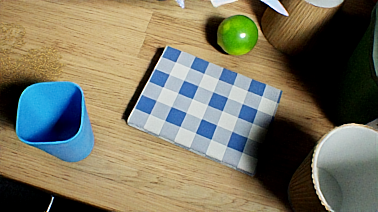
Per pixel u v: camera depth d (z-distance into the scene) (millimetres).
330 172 409
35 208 1212
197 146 395
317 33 440
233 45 435
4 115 411
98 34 470
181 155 409
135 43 469
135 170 397
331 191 401
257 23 501
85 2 492
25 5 482
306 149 425
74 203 459
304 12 414
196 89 425
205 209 385
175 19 491
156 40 474
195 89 425
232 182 400
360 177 368
